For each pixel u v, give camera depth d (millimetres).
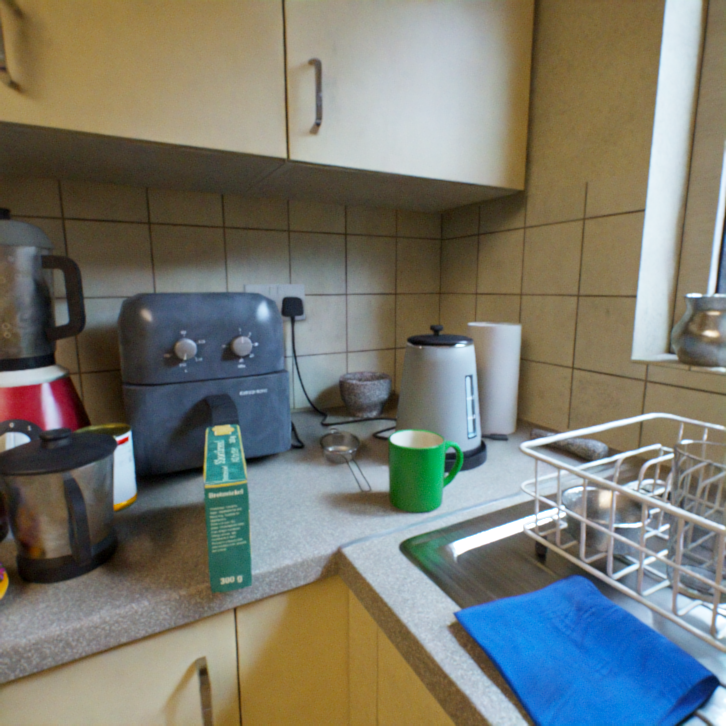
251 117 691
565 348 960
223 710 529
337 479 738
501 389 940
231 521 455
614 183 838
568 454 844
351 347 1193
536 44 962
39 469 451
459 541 553
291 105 716
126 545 552
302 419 1073
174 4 623
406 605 446
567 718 320
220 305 711
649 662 360
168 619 463
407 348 802
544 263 989
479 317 1182
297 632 561
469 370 773
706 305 733
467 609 426
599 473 758
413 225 1227
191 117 653
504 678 355
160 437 688
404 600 453
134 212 916
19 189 826
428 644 397
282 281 1080
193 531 583
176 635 490
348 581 527
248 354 732
